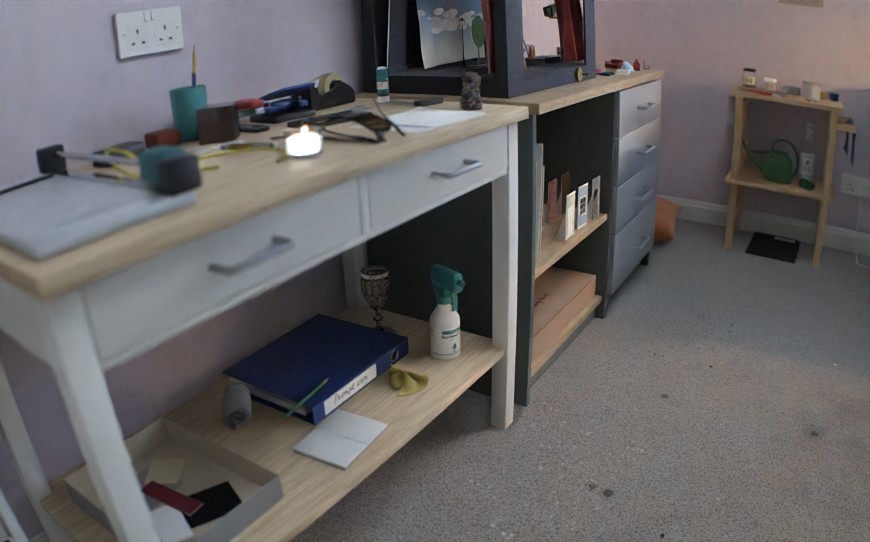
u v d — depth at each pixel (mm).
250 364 1338
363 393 1290
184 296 693
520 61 1348
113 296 617
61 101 972
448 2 1600
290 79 1398
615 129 1753
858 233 2337
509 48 1298
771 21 2268
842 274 2170
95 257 568
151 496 997
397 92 1493
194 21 1155
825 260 2308
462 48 1701
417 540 1189
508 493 1296
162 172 673
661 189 2879
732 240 2565
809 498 1138
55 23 921
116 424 641
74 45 963
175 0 1106
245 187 753
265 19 1298
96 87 1021
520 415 1552
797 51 2247
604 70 2001
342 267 1682
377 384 1319
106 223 614
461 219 1501
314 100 1297
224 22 1214
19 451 944
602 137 1775
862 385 1480
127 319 636
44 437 1058
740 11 2336
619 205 1856
